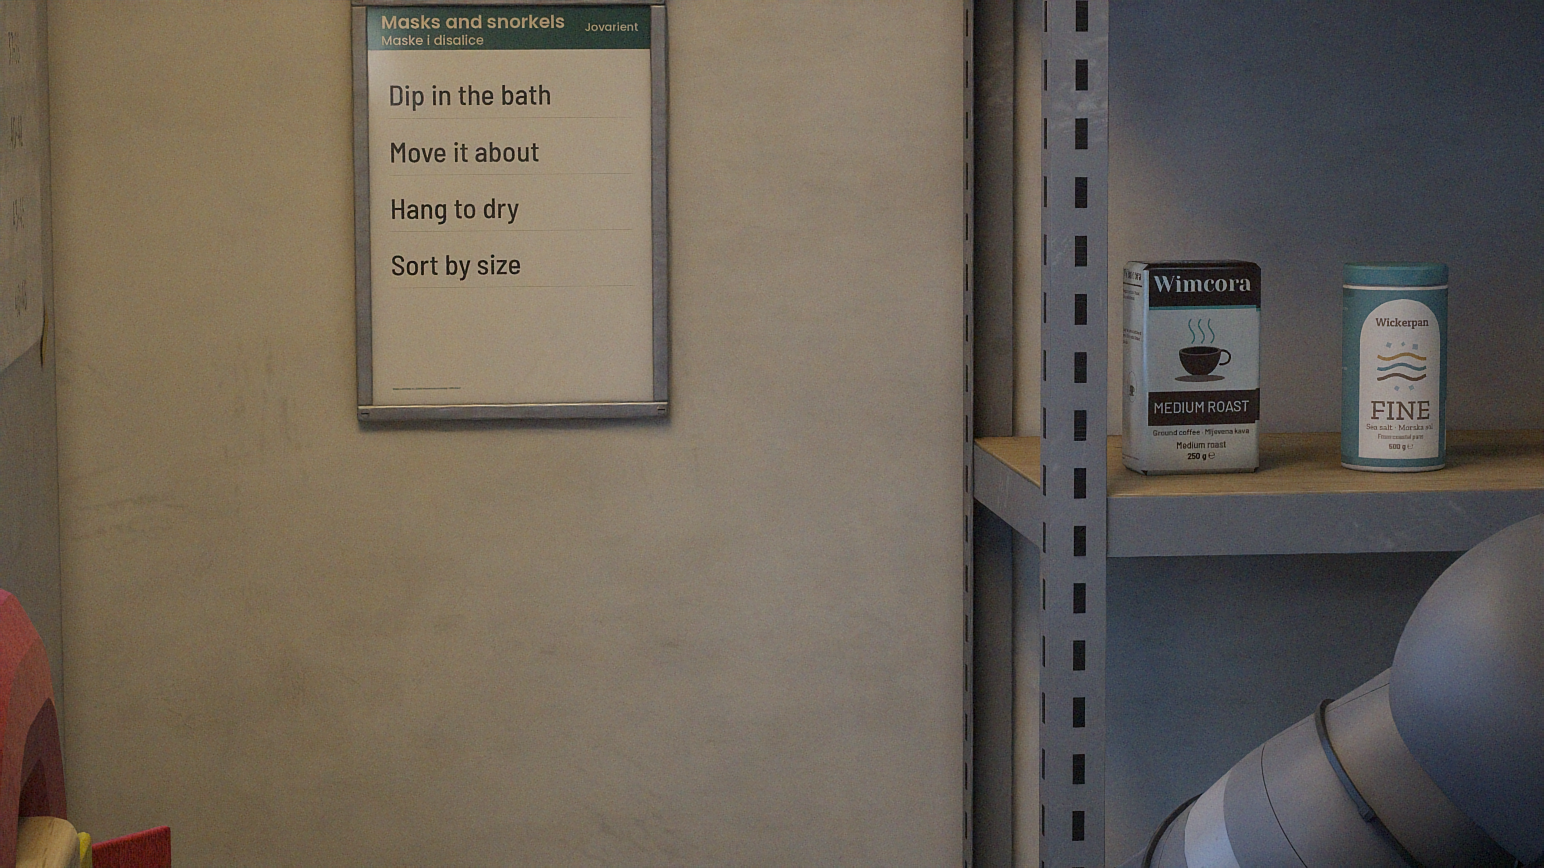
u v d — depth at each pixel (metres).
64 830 1.533
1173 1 2.711
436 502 2.696
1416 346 2.450
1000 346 2.708
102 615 2.680
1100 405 2.335
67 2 2.632
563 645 2.716
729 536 2.719
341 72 2.657
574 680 2.719
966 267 2.682
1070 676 2.352
